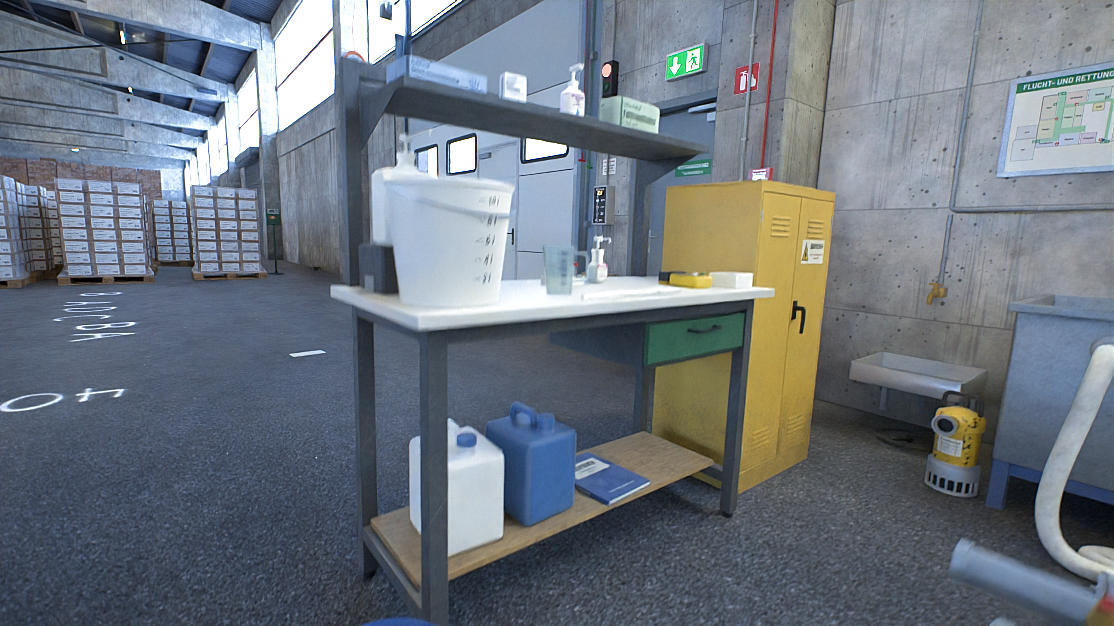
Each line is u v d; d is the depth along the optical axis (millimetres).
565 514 1508
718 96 3262
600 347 1600
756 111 3068
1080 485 1817
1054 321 1832
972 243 2660
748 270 1919
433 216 1003
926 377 2458
